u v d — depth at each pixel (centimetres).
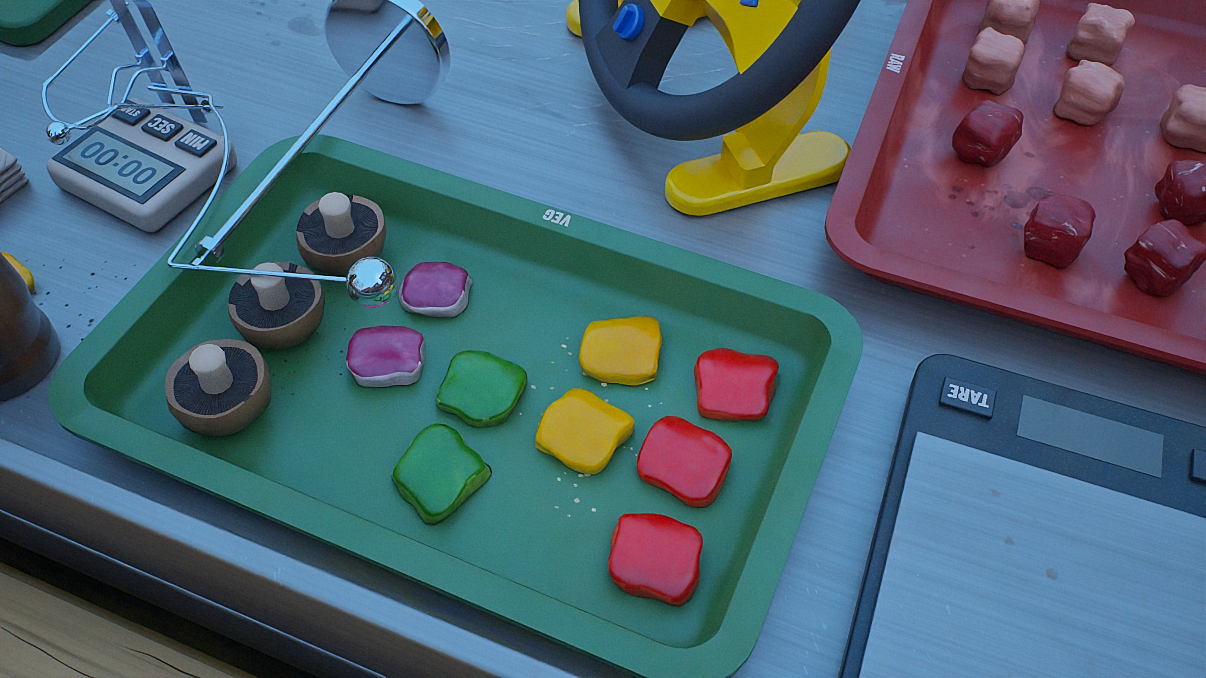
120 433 47.4
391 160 58.5
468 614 45.6
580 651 41.8
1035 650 42.7
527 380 52.8
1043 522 46.3
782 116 58.3
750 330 54.1
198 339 54.2
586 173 62.5
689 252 54.6
